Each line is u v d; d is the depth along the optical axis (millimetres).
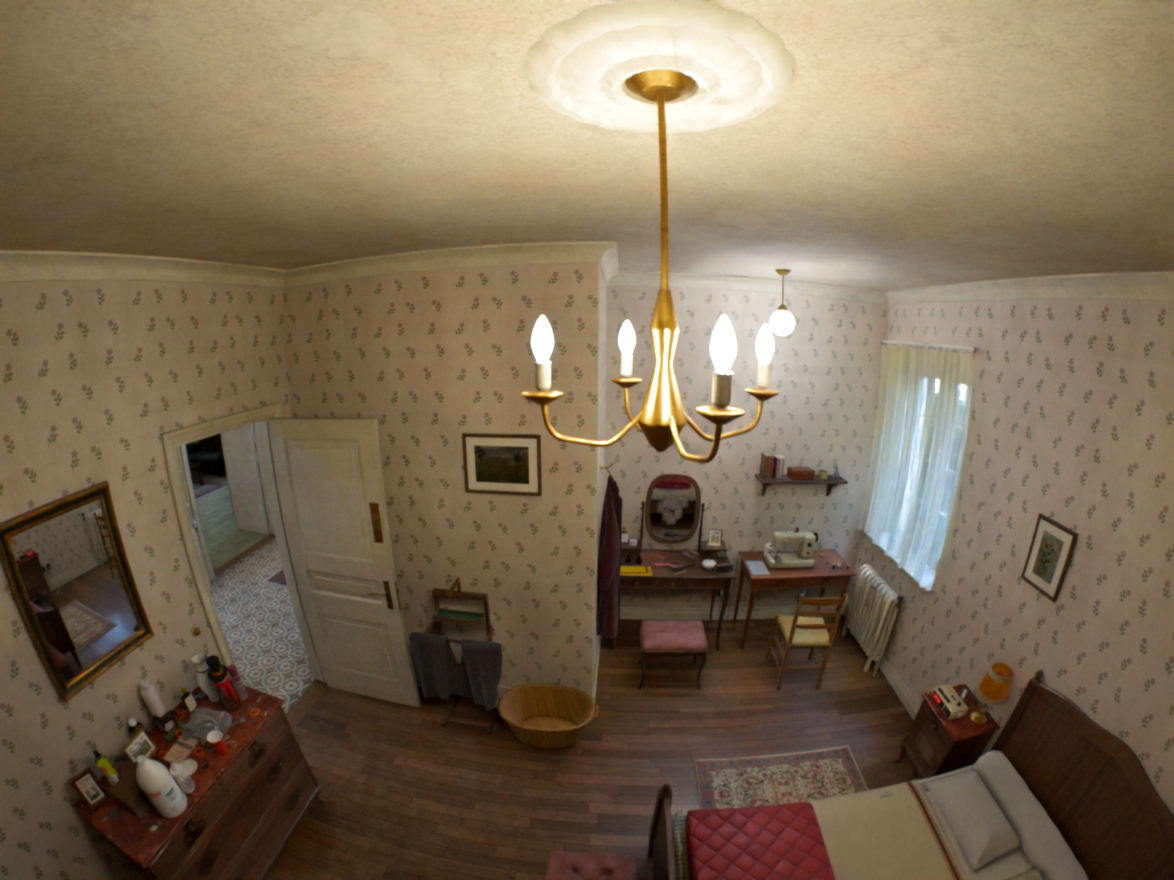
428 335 2601
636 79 663
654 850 1666
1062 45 246
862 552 3783
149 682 1465
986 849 984
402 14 459
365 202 1395
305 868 1531
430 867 1718
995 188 813
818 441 3680
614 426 3832
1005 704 1641
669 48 552
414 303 2567
